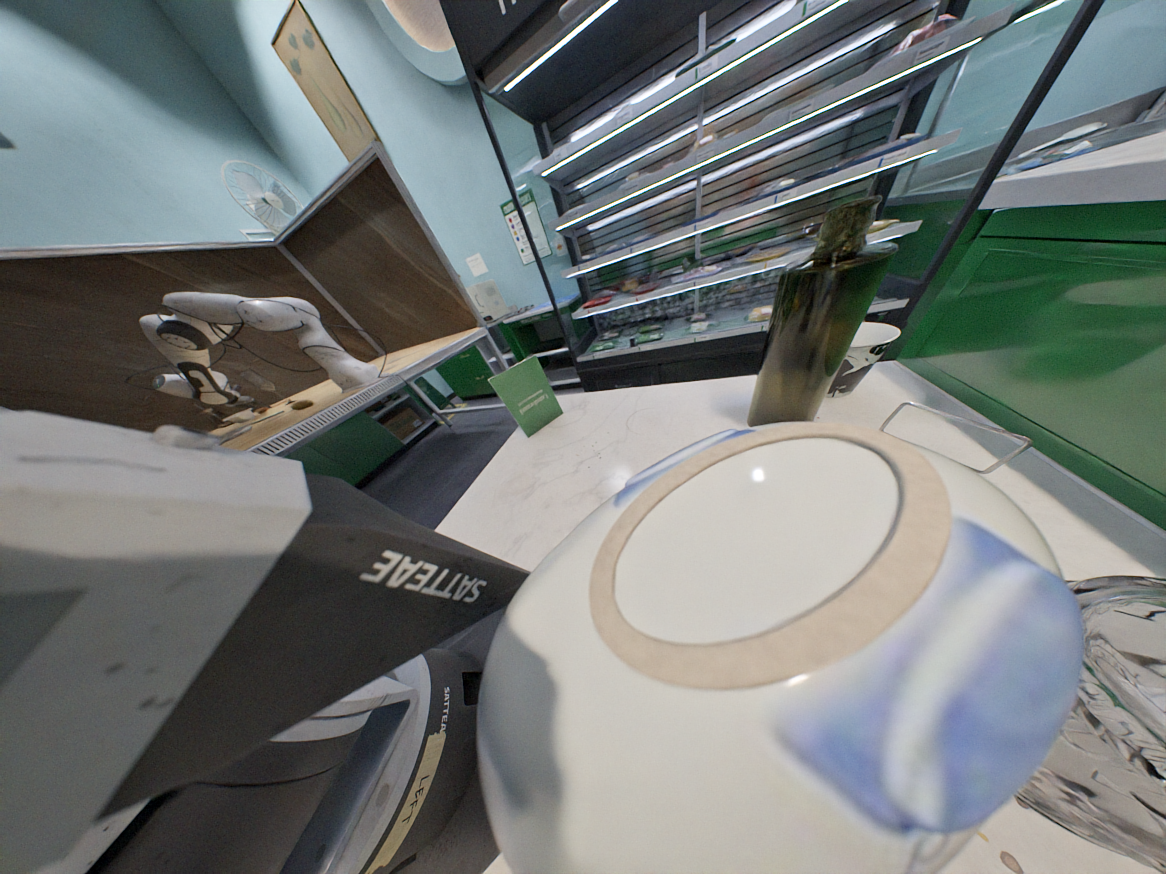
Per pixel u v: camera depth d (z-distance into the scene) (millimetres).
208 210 1656
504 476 387
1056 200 182
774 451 56
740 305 1712
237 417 1169
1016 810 102
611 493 298
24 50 1197
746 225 1427
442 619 52
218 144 1697
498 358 1717
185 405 1232
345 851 96
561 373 2370
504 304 2240
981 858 98
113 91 1384
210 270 1310
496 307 2142
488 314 2092
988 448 216
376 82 1500
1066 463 186
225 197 1719
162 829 65
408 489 1857
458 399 3282
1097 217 170
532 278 2118
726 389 400
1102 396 170
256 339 1446
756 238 1456
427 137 1624
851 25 946
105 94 1365
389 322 1788
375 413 2198
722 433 70
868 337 290
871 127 1092
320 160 1892
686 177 1352
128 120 1421
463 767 138
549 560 56
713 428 336
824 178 990
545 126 1353
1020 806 103
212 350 1308
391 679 132
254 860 71
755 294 1708
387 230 1305
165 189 1519
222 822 69
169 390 981
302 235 1453
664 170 1116
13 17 1178
